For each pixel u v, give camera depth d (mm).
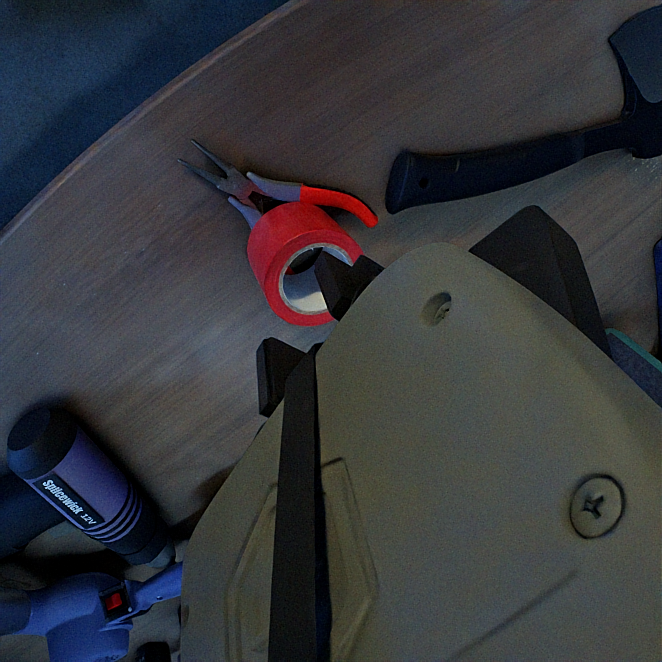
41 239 236
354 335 78
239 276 296
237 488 90
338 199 281
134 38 850
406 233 322
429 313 66
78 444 279
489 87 281
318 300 270
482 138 300
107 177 234
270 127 252
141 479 359
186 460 365
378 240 317
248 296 306
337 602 51
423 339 62
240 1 882
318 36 231
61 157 926
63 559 381
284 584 52
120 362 297
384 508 51
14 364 268
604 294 441
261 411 135
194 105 230
